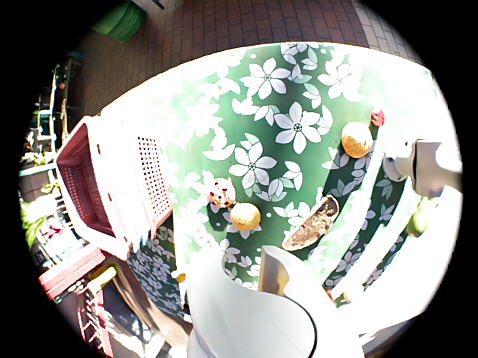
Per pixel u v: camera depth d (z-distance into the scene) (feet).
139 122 1.176
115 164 0.727
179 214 1.346
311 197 1.012
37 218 2.967
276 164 1.009
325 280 1.190
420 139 0.476
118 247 0.842
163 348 15.781
